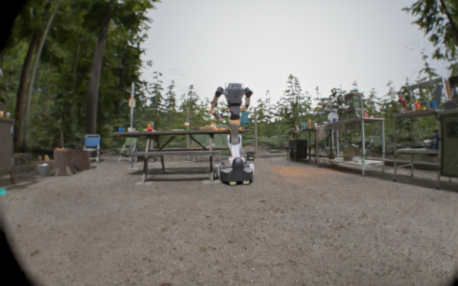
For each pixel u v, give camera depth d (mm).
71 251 584
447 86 1182
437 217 718
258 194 1859
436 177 1539
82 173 2764
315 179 2405
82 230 828
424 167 2055
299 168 3468
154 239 897
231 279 612
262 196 1782
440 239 505
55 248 545
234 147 2655
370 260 596
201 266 695
